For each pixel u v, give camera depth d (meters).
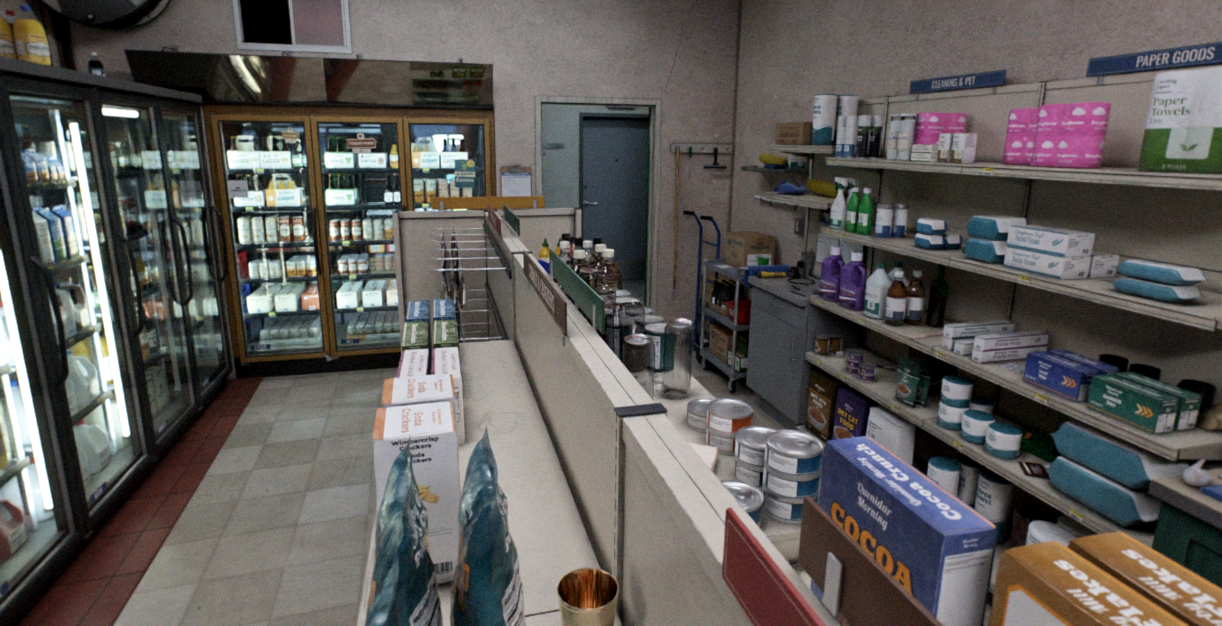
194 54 3.957
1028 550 0.536
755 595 0.443
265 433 3.772
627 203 7.895
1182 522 1.592
